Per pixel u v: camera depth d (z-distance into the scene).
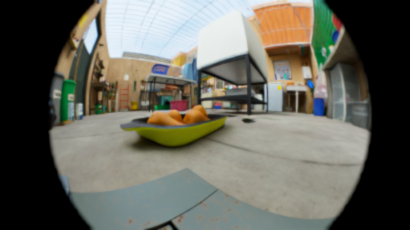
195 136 0.203
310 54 1.665
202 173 0.106
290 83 2.341
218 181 0.091
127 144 0.164
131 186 0.060
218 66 1.354
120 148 0.138
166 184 0.077
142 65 3.367
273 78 3.126
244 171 0.106
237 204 0.056
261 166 0.112
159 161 0.124
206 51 1.302
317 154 0.097
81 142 0.092
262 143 0.196
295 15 1.238
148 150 0.154
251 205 0.053
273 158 0.127
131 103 3.093
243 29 0.853
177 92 4.921
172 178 0.088
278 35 2.127
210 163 0.129
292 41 1.839
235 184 0.085
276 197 0.055
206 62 1.320
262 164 0.116
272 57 2.979
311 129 0.271
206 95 5.161
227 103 4.364
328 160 0.066
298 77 2.403
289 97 2.656
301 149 0.134
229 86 4.486
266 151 0.155
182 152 0.161
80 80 0.615
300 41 1.552
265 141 0.207
